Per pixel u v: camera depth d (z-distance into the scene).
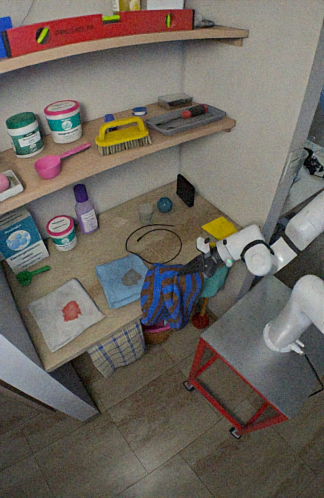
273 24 0.593
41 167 0.666
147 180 1.241
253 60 0.706
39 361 0.746
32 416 1.347
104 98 0.864
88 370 1.551
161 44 0.840
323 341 0.857
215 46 0.783
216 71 0.838
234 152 0.968
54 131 0.744
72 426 1.327
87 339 0.810
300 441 1.246
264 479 1.132
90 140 0.783
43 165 0.669
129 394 1.461
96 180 1.072
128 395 1.457
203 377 1.526
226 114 0.906
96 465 1.195
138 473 1.176
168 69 0.925
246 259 0.742
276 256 0.794
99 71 0.789
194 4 0.745
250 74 0.741
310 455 1.189
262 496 1.075
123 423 1.351
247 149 0.909
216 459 1.218
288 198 1.360
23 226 0.875
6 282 0.913
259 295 0.991
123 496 1.095
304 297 0.652
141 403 1.427
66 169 0.678
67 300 0.892
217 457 1.225
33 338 0.805
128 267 0.964
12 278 0.958
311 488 1.072
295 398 0.737
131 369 1.562
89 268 0.992
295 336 0.768
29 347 0.725
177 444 1.277
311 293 0.641
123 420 1.362
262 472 1.157
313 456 1.184
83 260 1.016
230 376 1.525
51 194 0.984
